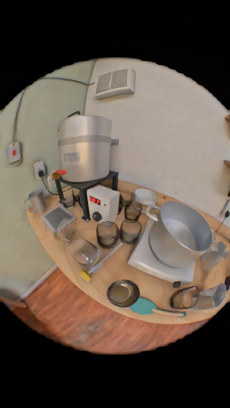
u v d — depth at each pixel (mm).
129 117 386
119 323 384
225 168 206
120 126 450
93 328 292
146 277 235
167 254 191
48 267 738
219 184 278
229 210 246
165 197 519
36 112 185
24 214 435
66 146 279
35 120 224
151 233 271
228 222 284
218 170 250
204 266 201
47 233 338
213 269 178
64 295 595
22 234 434
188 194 444
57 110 295
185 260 159
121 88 212
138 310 134
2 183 225
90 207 379
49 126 339
